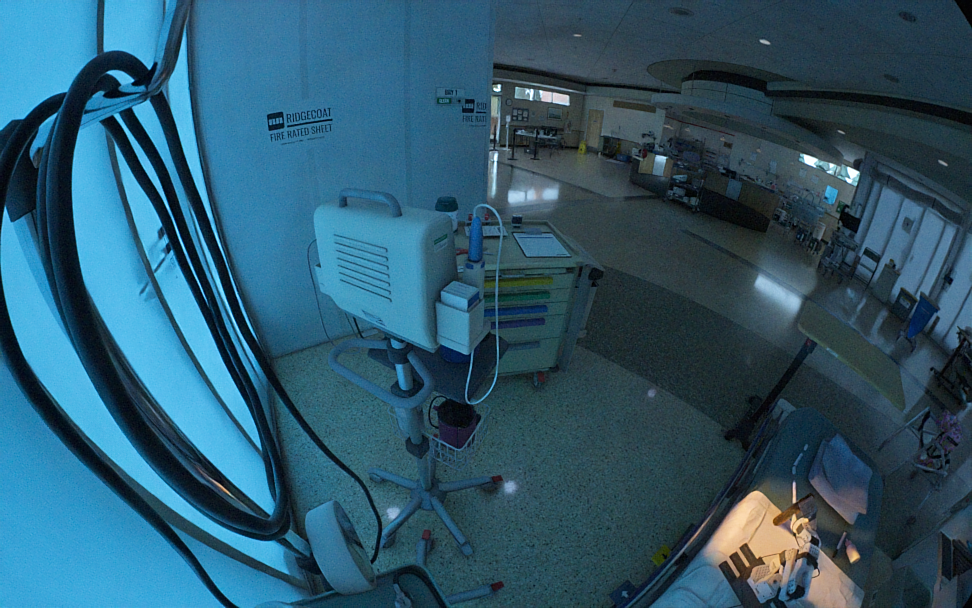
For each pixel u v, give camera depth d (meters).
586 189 6.460
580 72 9.295
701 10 2.189
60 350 0.234
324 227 0.564
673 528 1.146
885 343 2.240
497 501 1.334
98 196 0.371
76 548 0.125
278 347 2.005
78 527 0.149
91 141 0.314
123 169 0.471
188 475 0.057
